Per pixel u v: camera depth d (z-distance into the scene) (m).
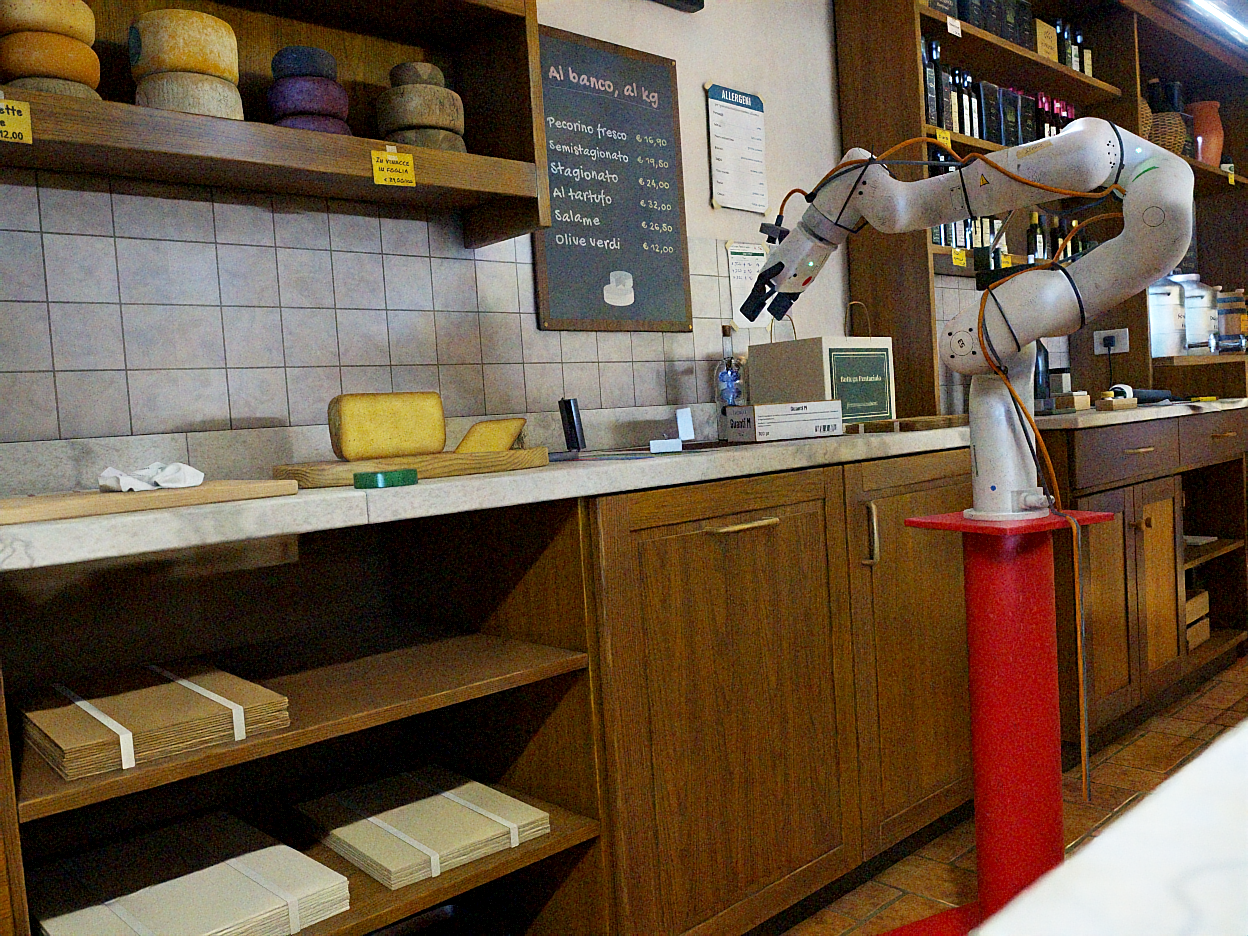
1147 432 2.768
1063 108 3.397
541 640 1.561
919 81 2.667
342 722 1.218
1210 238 4.710
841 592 1.851
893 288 2.776
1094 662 2.546
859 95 2.800
